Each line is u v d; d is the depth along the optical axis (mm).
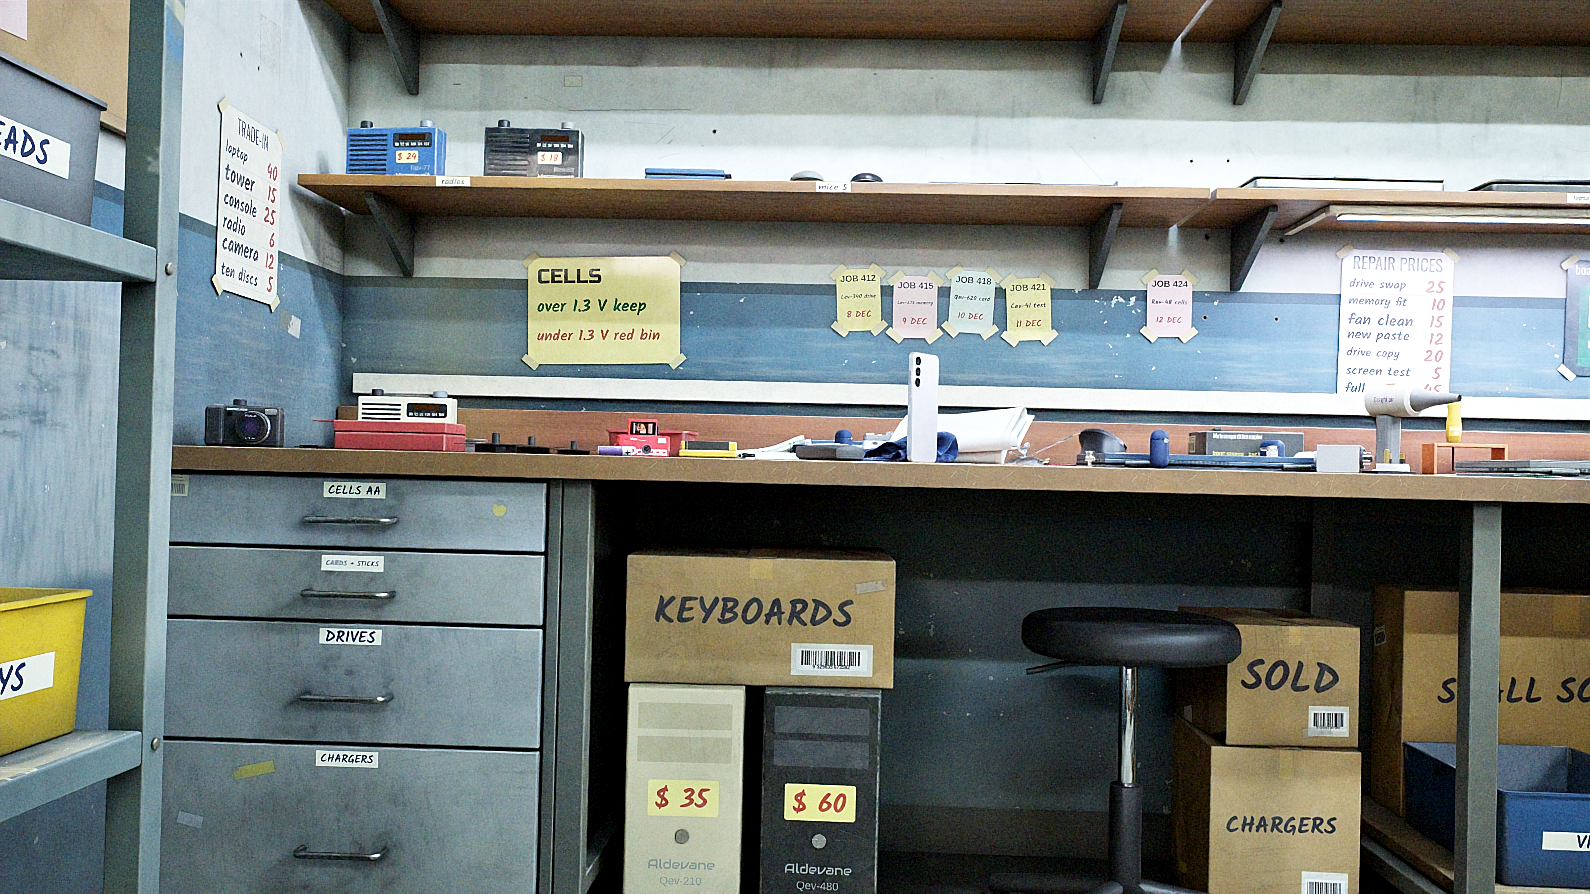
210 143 1979
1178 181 2448
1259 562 2433
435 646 1806
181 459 1804
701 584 1968
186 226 1914
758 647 1967
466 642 1805
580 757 1806
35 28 1529
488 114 2502
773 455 1990
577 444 2463
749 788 2229
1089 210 2298
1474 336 2423
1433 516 2371
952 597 2455
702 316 2481
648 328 2481
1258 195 2173
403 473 1791
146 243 999
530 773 1799
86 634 1686
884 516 2462
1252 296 2440
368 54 2513
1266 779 2064
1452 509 2370
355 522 1776
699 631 1967
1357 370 2427
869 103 2473
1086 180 2455
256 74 2125
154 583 1004
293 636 1814
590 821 2077
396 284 2505
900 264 2467
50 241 864
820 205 2311
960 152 2465
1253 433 2218
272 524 1818
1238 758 2068
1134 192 2181
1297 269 2438
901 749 2455
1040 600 2449
